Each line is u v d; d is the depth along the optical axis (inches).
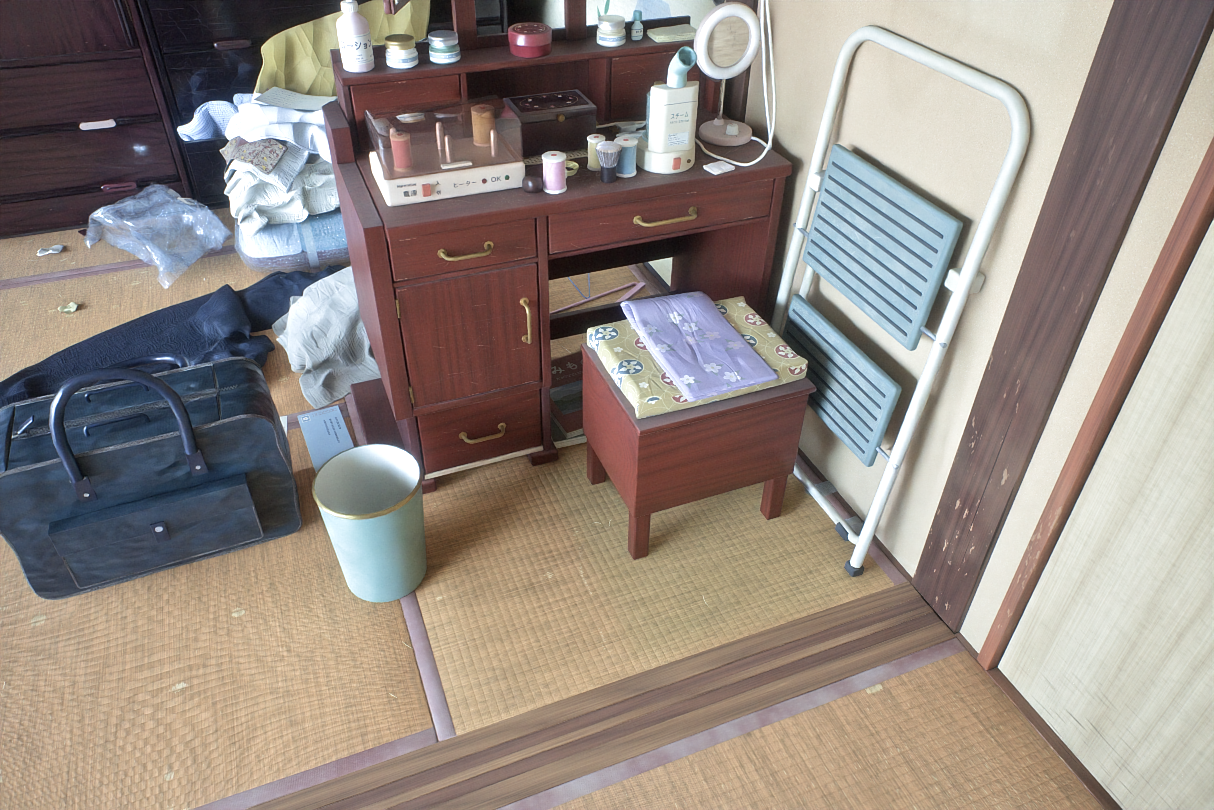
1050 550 50.79
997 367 50.50
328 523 56.66
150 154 102.73
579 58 65.47
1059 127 43.67
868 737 53.62
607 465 64.38
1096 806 50.51
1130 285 41.92
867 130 57.34
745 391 58.25
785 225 69.11
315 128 92.30
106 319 88.83
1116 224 41.37
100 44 94.68
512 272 60.51
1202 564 41.84
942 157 51.57
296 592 61.77
